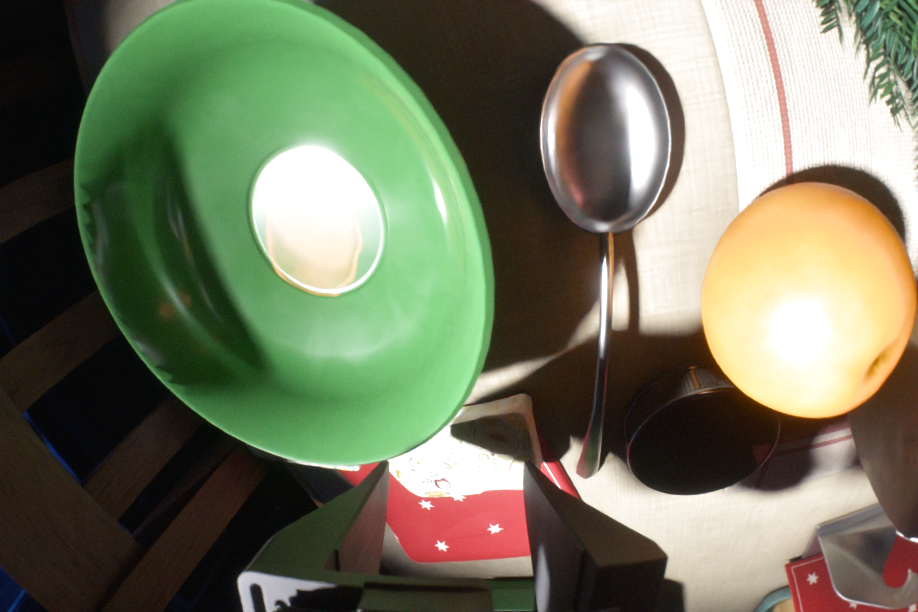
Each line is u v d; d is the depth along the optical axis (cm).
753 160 10.8
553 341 16.4
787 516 18.8
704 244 12.8
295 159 14.1
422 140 11.0
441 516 24.6
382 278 15.7
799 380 7.8
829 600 16.2
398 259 14.9
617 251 13.8
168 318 15.3
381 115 11.4
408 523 25.8
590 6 10.0
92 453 101.8
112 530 17.0
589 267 14.4
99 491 17.8
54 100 81.4
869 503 16.9
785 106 9.5
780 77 9.1
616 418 17.7
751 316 8.6
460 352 11.4
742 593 24.6
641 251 13.6
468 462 18.6
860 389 7.1
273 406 16.1
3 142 83.0
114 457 19.3
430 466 19.5
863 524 16.9
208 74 10.8
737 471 14.9
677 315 14.5
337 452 14.3
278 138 13.6
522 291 15.6
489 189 13.8
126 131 10.8
